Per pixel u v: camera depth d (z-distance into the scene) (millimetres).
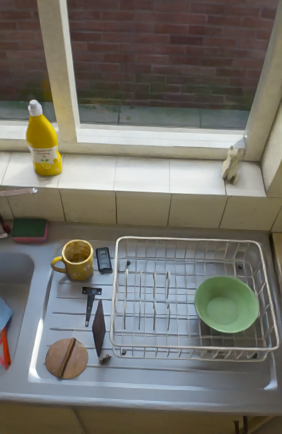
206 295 1039
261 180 1109
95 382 938
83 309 1052
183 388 929
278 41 869
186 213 1157
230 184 1097
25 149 1160
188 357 979
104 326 980
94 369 957
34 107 940
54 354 975
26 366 952
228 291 1048
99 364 963
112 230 1205
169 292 1087
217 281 1042
